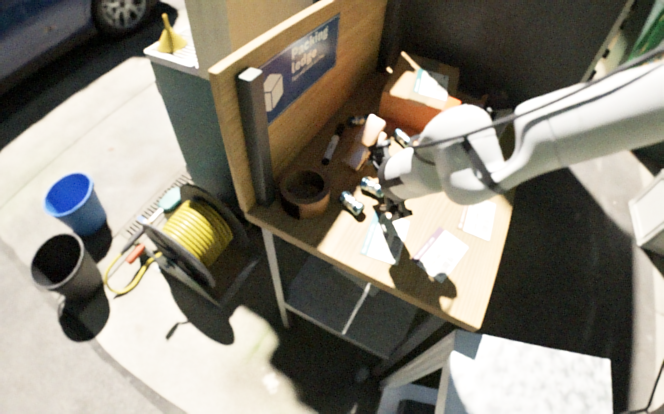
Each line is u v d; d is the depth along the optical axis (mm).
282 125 641
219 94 439
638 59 201
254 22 901
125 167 1887
